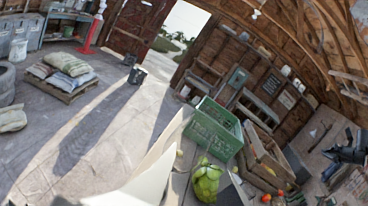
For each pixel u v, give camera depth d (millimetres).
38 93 1240
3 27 633
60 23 2238
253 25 2646
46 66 1286
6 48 974
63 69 1339
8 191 502
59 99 1402
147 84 3100
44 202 673
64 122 1245
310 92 2914
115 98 2061
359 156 228
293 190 2632
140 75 2679
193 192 445
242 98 3437
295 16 1986
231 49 3074
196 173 423
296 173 2332
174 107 2900
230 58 3181
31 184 678
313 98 2710
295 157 2513
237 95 3399
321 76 2507
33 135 920
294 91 3062
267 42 2681
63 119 1260
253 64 3098
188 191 439
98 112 1647
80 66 1506
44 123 1076
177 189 424
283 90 3075
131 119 1897
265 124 3242
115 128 1618
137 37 3359
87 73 1704
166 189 403
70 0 1934
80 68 1503
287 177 603
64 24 2434
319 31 1583
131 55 3242
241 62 3154
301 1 1171
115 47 3663
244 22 2594
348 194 1237
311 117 3106
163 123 2244
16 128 778
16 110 867
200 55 3317
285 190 2635
